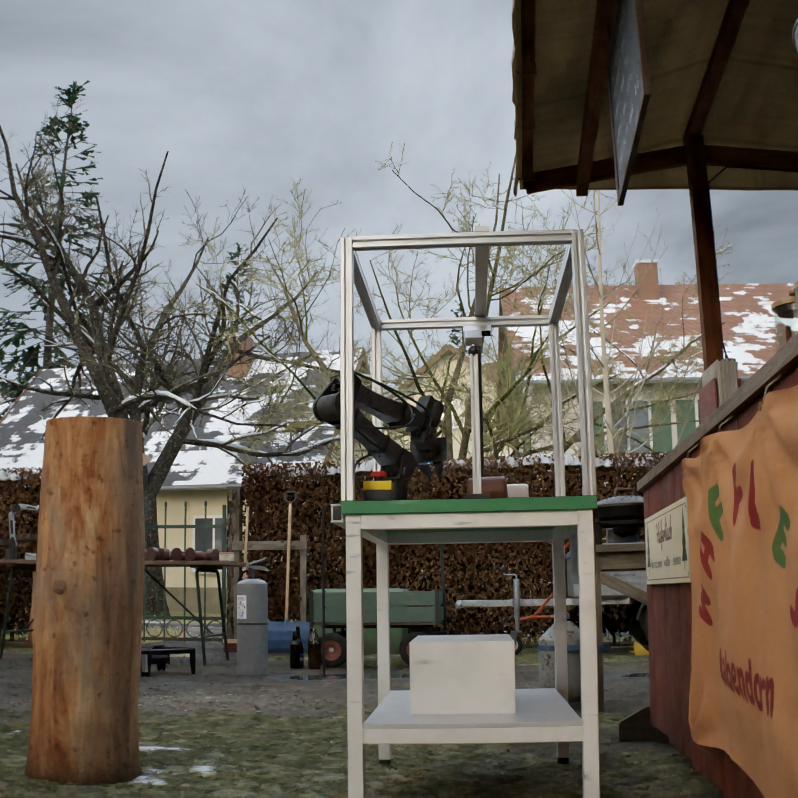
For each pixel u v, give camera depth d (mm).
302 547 9515
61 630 2840
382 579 3244
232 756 3263
